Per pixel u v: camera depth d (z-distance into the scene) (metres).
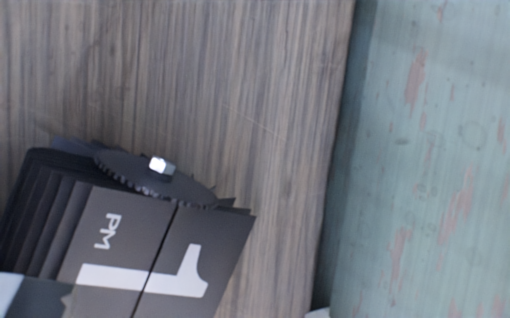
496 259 0.359
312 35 0.384
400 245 0.399
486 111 0.351
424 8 0.367
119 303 0.306
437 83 0.368
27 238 0.283
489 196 0.357
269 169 0.399
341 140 0.433
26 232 0.286
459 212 0.370
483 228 0.361
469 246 0.369
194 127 0.368
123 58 0.338
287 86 0.387
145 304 0.313
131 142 0.354
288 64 0.383
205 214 0.313
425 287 0.391
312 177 0.415
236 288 0.415
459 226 0.371
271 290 0.428
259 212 0.405
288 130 0.397
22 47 0.314
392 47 0.384
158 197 0.296
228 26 0.359
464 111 0.360
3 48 0.310
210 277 0.326
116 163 0.310
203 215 0.313
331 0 0.383
